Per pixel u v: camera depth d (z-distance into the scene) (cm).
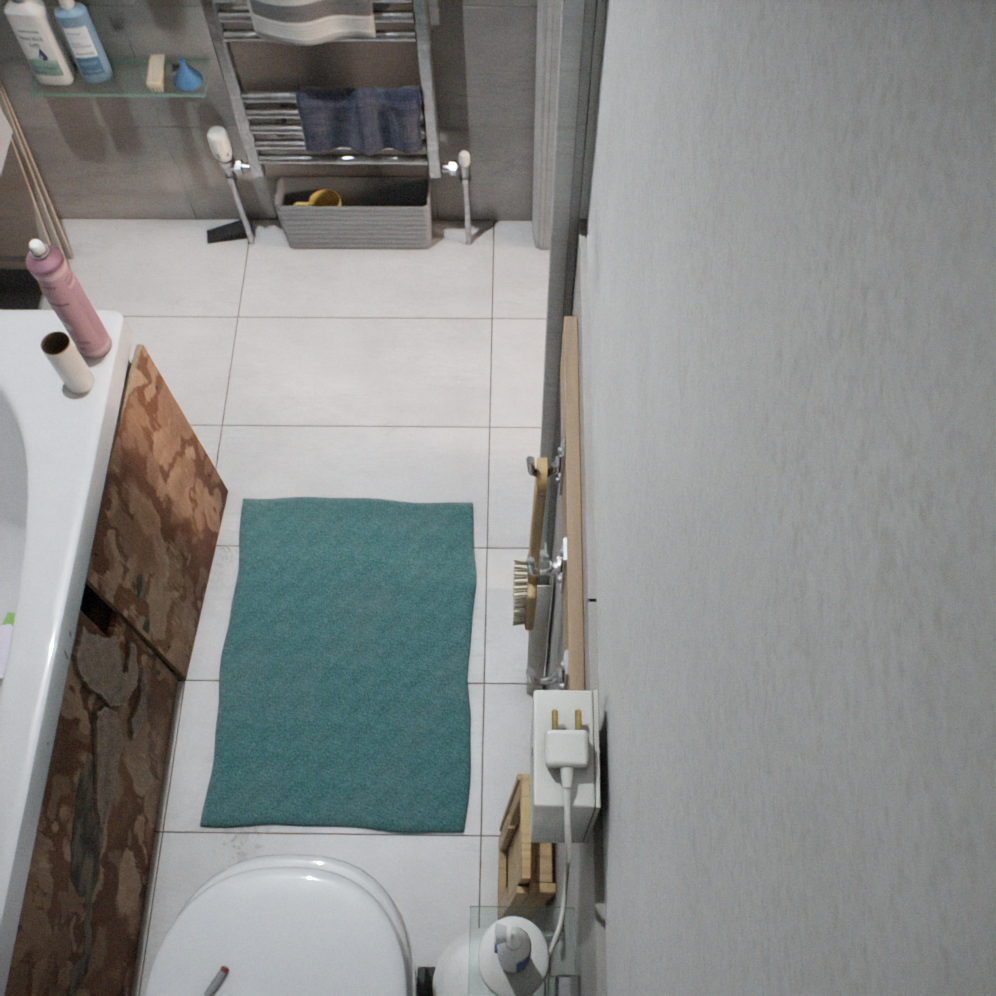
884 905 19.2
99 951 171.4
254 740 204.1
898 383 18.7
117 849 178.8
